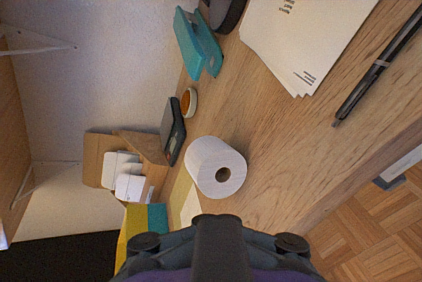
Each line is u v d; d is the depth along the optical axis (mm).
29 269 1141
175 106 739
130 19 666
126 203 1037
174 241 113
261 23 356
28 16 620
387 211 860
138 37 700
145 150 830
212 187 343
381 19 205
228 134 426
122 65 742
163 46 733
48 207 1104
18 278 1111
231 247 60
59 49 644
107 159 887
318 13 259
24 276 1120
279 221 286
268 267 94
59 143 884
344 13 231
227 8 415
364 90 199
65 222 1210
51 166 948
